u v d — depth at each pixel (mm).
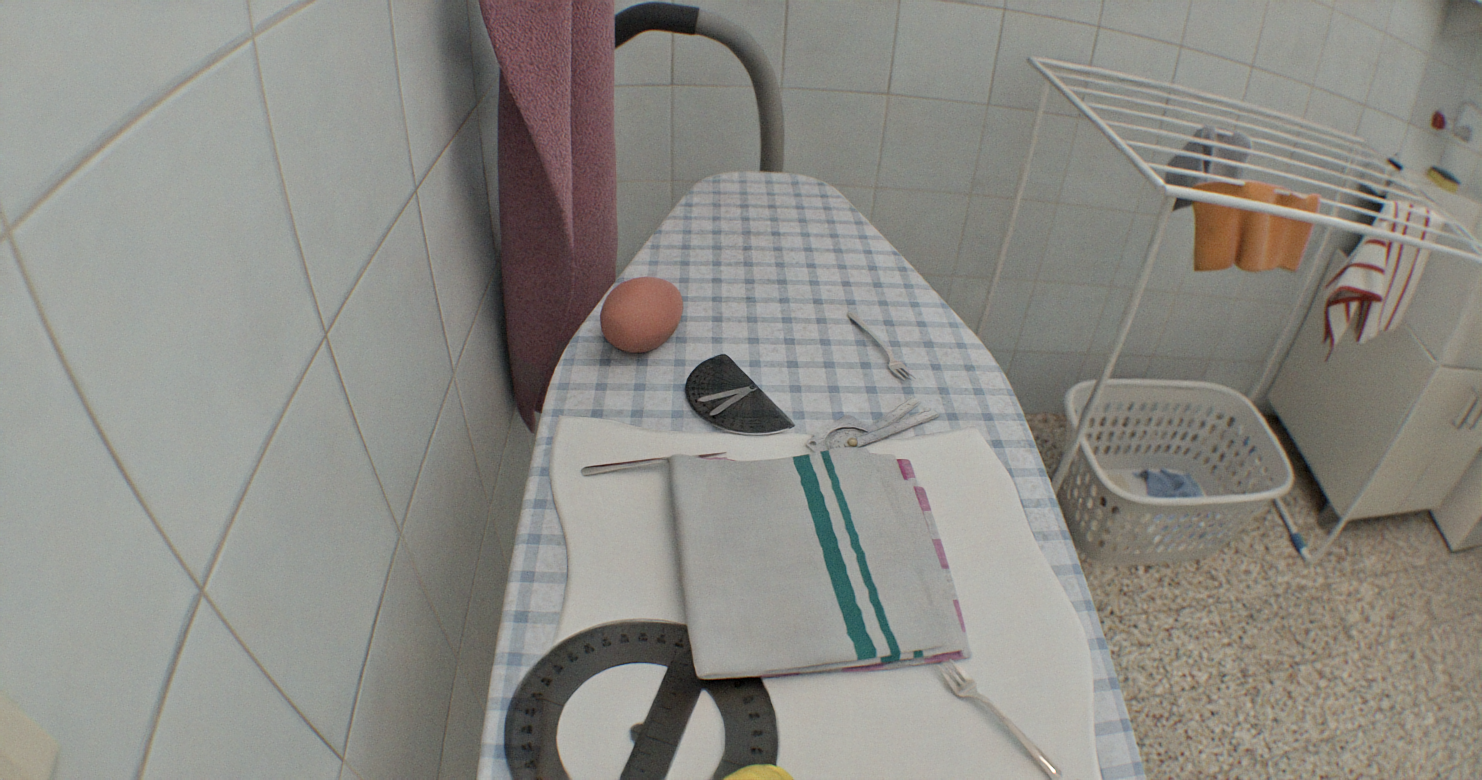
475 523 801
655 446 558
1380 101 1294
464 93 698
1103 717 407
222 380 327
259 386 366
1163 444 1754
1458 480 1551
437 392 679
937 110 1395
